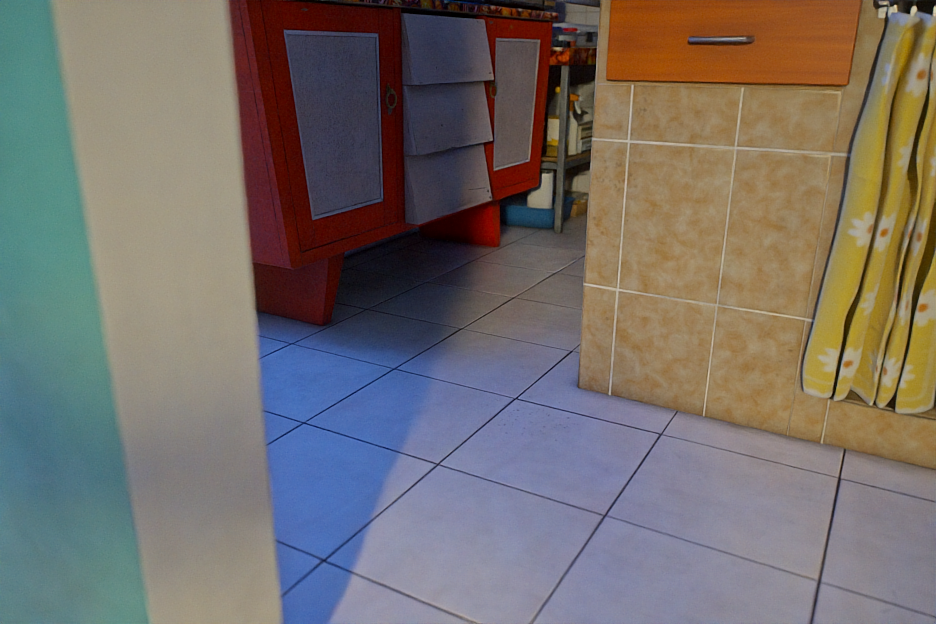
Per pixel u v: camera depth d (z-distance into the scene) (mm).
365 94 1928
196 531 667
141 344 583
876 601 1024
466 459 1377
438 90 2185
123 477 596
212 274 634
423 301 2246
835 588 1049
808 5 1232
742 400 1491
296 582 1056
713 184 1403
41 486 668
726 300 1451
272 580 770
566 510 1225
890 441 1374
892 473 1337
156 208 575
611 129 1471
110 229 544
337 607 1008
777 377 1444
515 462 1367
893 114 1188
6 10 506
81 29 500
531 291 2344
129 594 643
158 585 639
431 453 1396
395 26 1981
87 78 510
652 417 1538
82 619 700
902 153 1164
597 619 989
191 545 664
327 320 2049
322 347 1894
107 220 540
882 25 1205
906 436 1357
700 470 1344
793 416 1449
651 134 1435
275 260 1804
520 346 1906
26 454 665
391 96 2017
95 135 522
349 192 1937
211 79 599
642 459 1380
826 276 1310
